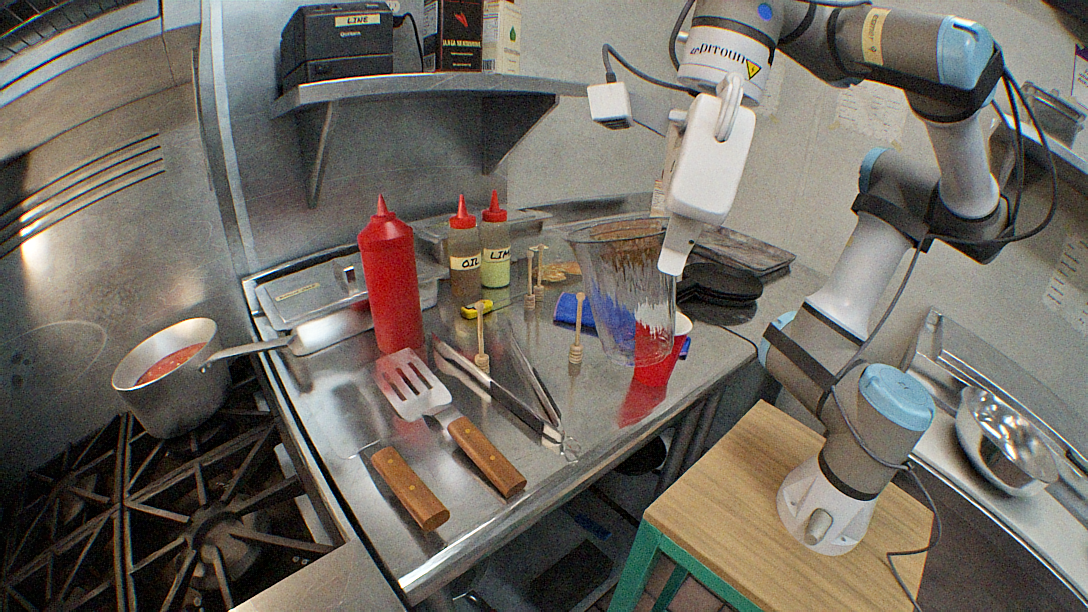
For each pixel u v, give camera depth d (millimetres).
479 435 462
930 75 127
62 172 271
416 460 466
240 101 495
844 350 389
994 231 217
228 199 594
